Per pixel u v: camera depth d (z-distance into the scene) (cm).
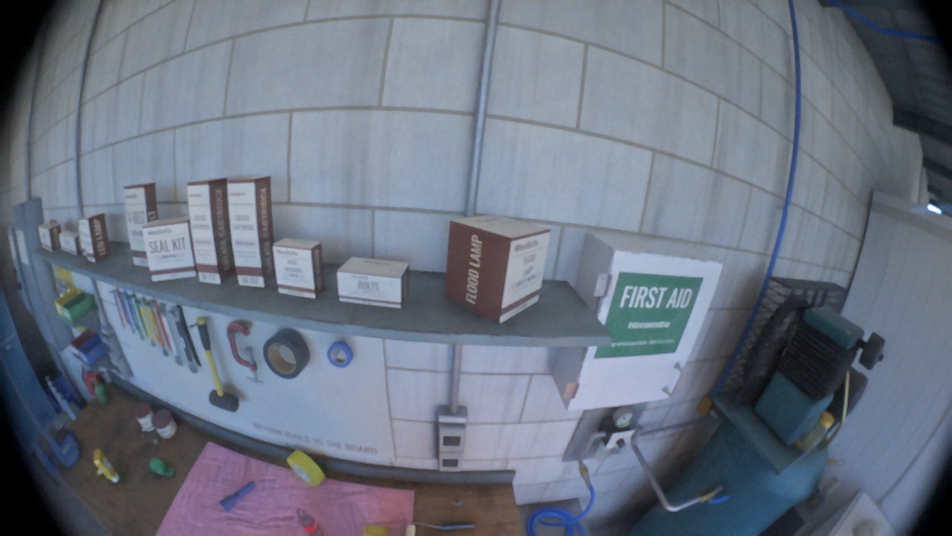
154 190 40.1
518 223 52.8
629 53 52.3
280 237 58.7
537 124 56.6
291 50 45.5
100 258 36.8
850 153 64.7
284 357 67.4
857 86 53.1
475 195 57.6
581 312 53.5
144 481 39.8
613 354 59.8
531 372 76.8
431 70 51.2
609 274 53.2
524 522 95.0
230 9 37.9
